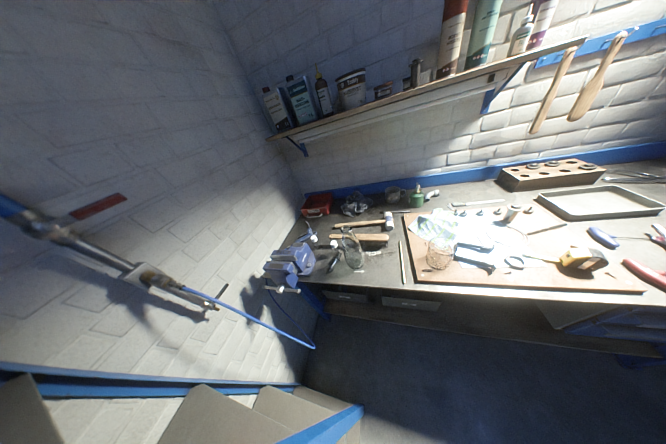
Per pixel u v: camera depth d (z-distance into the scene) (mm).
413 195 764
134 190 374
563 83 543
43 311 258
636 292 335
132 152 373
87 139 312
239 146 674
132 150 374
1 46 232
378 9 522
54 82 278
